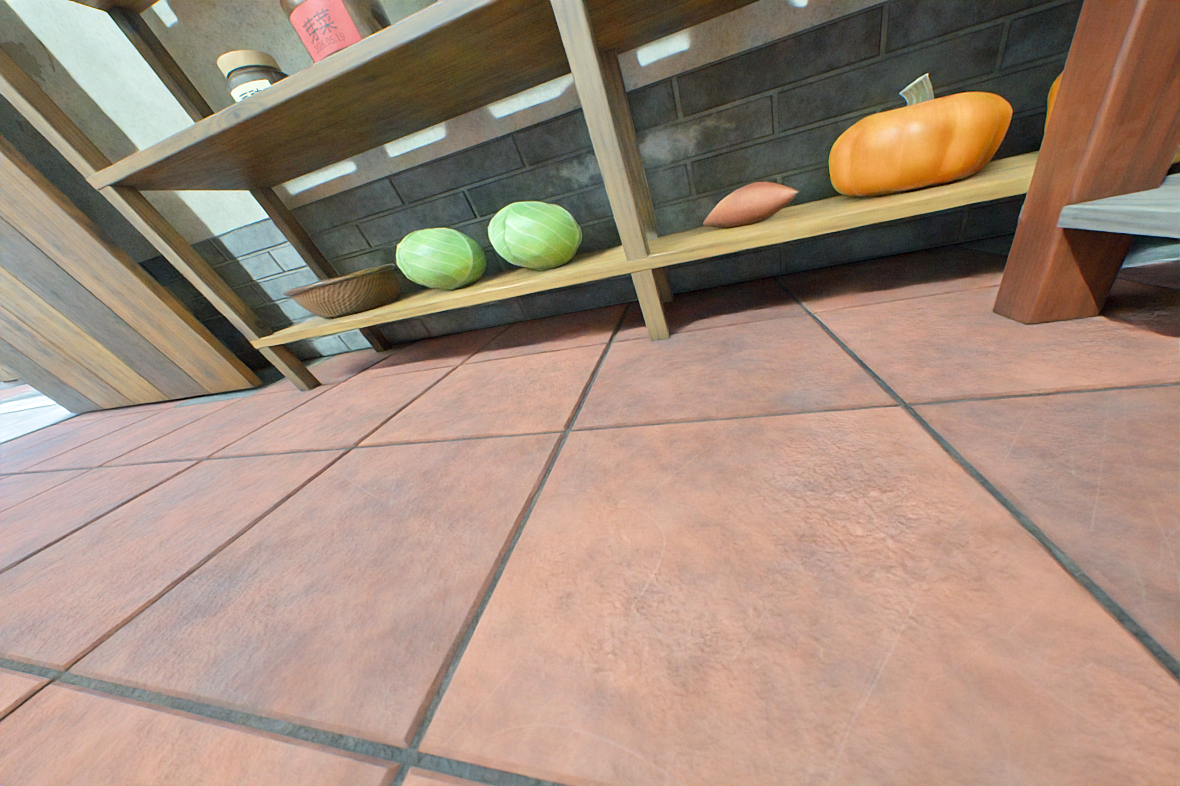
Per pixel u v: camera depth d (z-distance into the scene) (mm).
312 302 754
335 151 730
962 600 185
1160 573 177
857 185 523
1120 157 307
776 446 319
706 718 167
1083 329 371
